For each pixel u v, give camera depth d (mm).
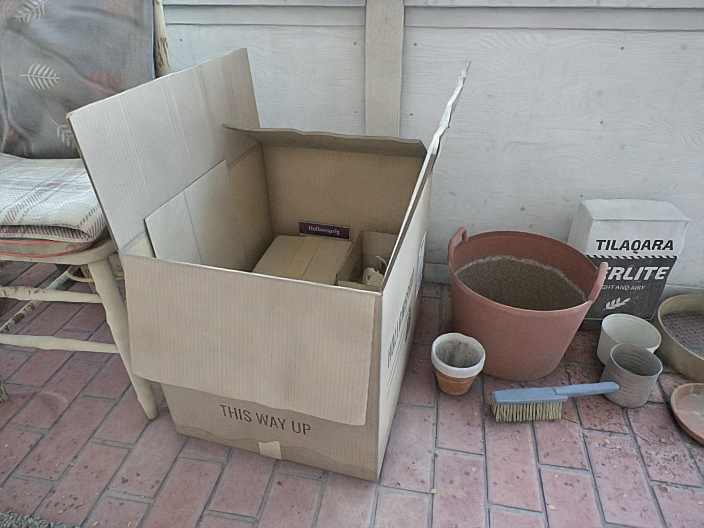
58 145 1048
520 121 1228
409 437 1054
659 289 1247
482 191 1349
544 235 1386
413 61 1197
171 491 954
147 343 842
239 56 1116
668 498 932
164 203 904
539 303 1345
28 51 958
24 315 1184
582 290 1198
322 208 1326
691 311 1383
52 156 1075
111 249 878
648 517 901
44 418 1108
